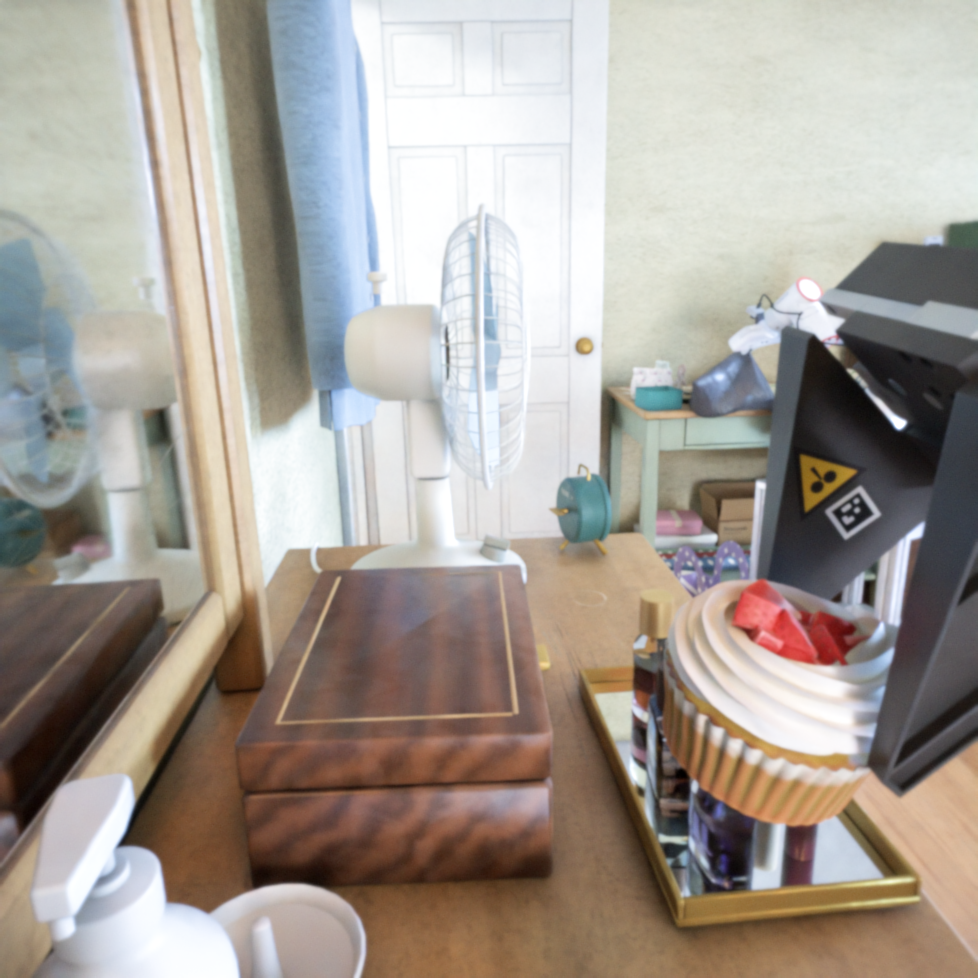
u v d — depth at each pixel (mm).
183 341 532
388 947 409
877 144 2649
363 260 1164
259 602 663
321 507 1533
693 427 2303
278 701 463
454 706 453
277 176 1238
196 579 549
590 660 703
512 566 667
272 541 1098
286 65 903
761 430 2319
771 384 2748
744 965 394
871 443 229
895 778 187
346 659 511
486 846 444
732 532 2694
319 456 1533
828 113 2610
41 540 344
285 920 419
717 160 2627
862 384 2466
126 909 235
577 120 2365
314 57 903
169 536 500
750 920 421
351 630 553
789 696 190
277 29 897
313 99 914
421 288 2492
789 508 235
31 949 312
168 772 558
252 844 439
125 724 412
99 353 409
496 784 436
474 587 624
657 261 2707
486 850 445
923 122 2639
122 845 490
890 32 2555
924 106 2625
